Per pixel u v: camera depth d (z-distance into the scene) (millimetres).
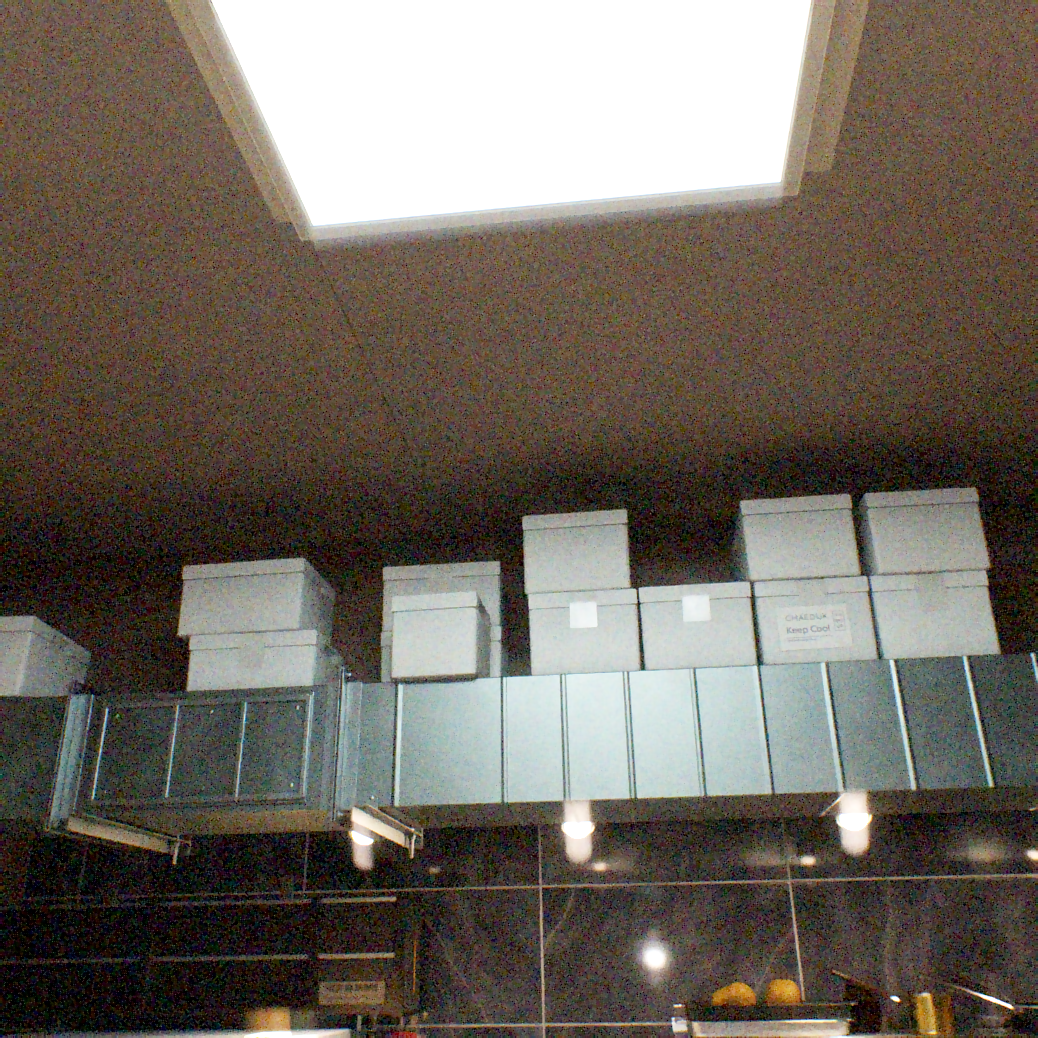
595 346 1592
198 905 2364
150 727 1804
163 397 1716
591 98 1074
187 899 2564
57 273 1409
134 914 2374
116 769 1779
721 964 2356
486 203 1219
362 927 2301
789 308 1507
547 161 1157
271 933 2319
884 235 1359
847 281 1450
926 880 2378
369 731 1757
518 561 2246
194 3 959
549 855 2503
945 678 1676
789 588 1784
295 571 1933
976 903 2345
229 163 1222
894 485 2072
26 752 1807
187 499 2086
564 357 1620
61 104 1135
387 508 2141
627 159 1156
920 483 2065
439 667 1763
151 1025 2450
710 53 1023
